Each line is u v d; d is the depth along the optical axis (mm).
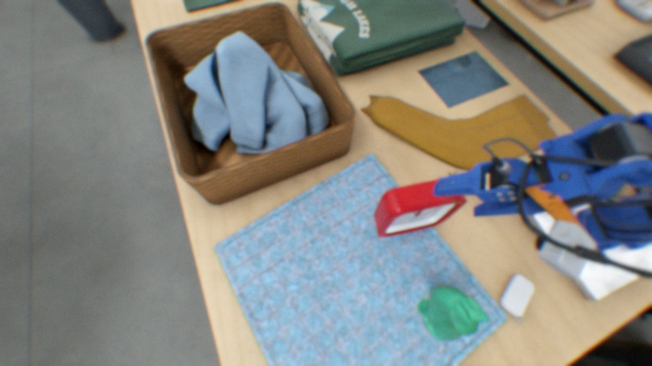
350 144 514
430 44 610
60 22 1881
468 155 501
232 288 395
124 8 1970
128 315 1093
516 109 559
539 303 398
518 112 556
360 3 620
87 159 1406
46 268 1164
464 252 428
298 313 379
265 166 406
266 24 573
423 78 598
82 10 1610
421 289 398
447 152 503
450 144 509
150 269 1174
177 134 419
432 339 370
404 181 482
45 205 1289
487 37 1939
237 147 486
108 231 1242
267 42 609
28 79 1640
